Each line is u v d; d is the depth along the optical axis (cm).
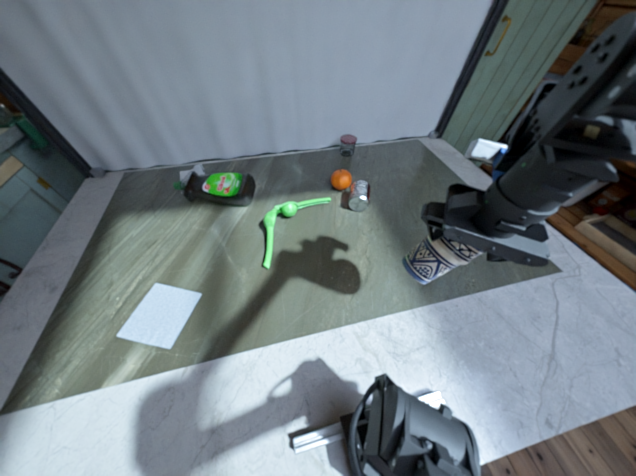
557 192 19.6
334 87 82.1
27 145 77.8
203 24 62.0
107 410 40.1
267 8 62.5
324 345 47.4
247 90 76.3
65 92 66.2
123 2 55.9
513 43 98.5
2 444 37.2
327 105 86.2
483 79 108.0
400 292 55.4
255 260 60.7
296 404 40.9
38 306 51.9
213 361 45.1
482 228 26.6
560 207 148.9
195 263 59.8
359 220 71.0
